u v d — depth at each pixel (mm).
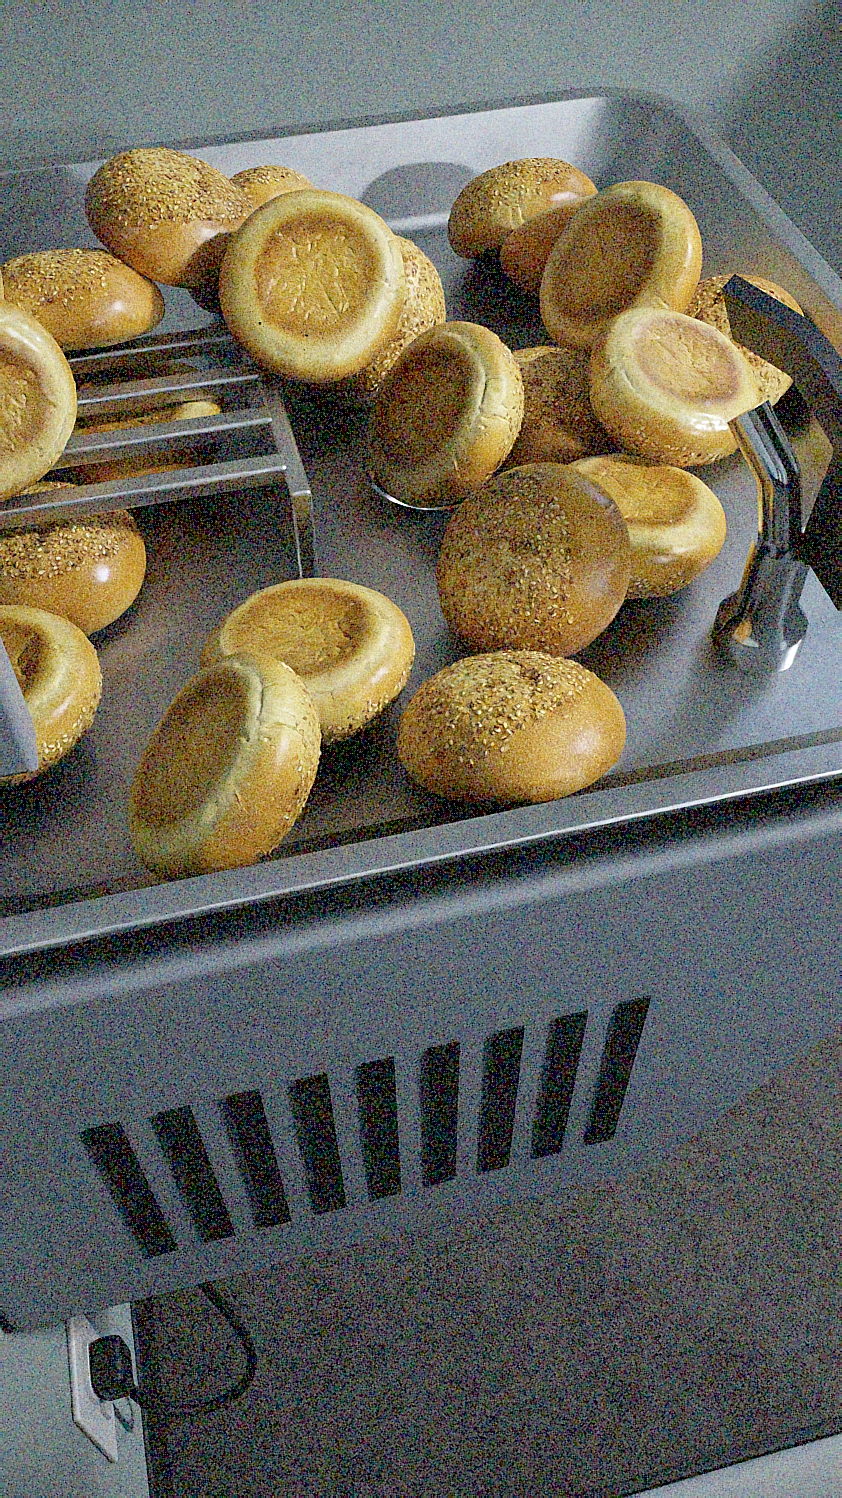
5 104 1088
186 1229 568
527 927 440
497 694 405
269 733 375
